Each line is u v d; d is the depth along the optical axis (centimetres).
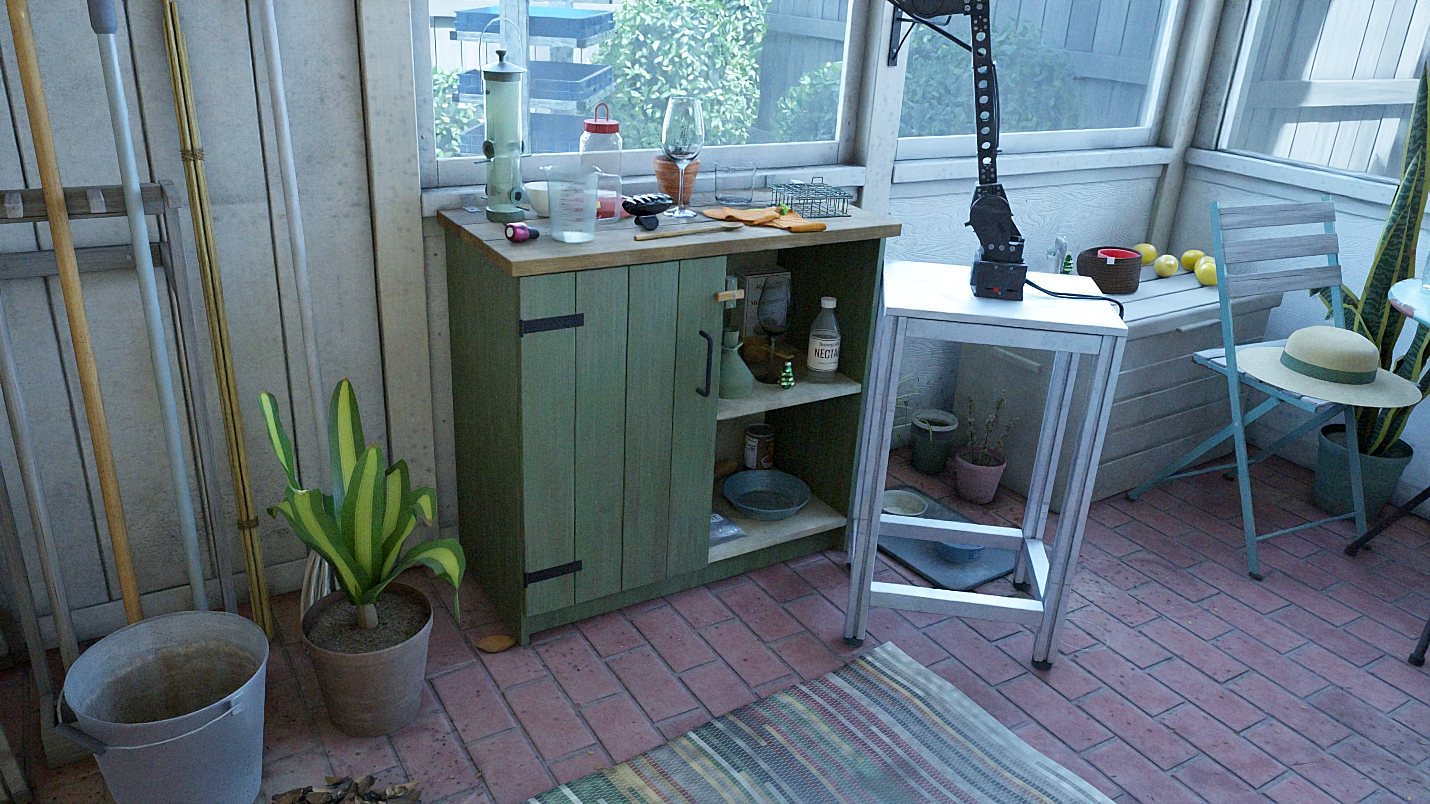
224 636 170.6
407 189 201.4
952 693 200.5
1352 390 235.4
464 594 223.9
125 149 152.9
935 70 270.7
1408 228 263.4
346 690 176.1
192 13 174.6
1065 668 211.6
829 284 236.4
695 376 204.0
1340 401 231.4
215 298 184.6
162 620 168.1
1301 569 253.2
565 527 200.8
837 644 214.9
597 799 170.6
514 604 207.6
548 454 192.8
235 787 160.3
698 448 211.1
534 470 192.4
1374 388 237.1
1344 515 261.8
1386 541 268.8
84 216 154.9
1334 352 237.4
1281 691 208.5
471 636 210.4
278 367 203.2
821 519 244.0
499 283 185.0
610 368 193.0
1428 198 266.5
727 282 200.0
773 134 251.7
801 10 578.9
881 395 192.2
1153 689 206.8
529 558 199.0
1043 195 299.3
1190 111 316.3
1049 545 257.5
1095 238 318.4
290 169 183.0
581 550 204.9
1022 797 176.7
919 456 289.1
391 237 203.1
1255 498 287.5
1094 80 302.8
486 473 209.5
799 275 245.7
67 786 168.1
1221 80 311.4
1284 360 247.5
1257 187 306.5
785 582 235.3
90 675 159.1
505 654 205.7
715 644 212.5
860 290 227.3
